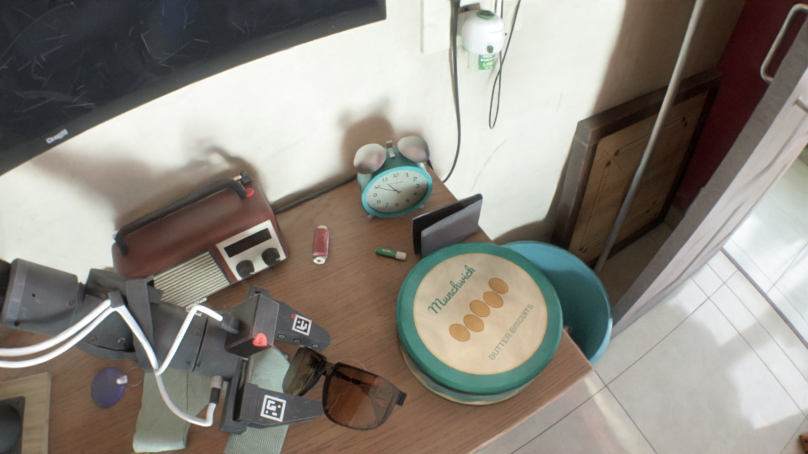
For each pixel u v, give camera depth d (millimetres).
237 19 360
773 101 467
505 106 778
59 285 292
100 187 484
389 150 564
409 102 657
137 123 455
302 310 557
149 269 473
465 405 476
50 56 287
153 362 338
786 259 1466
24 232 458
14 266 268
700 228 714
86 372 503
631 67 890
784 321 1304
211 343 363
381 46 554
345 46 528
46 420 452
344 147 660
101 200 498
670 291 1342
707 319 1342
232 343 333
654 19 795
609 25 742
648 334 1329
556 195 1177
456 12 542
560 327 461
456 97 682
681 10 816
